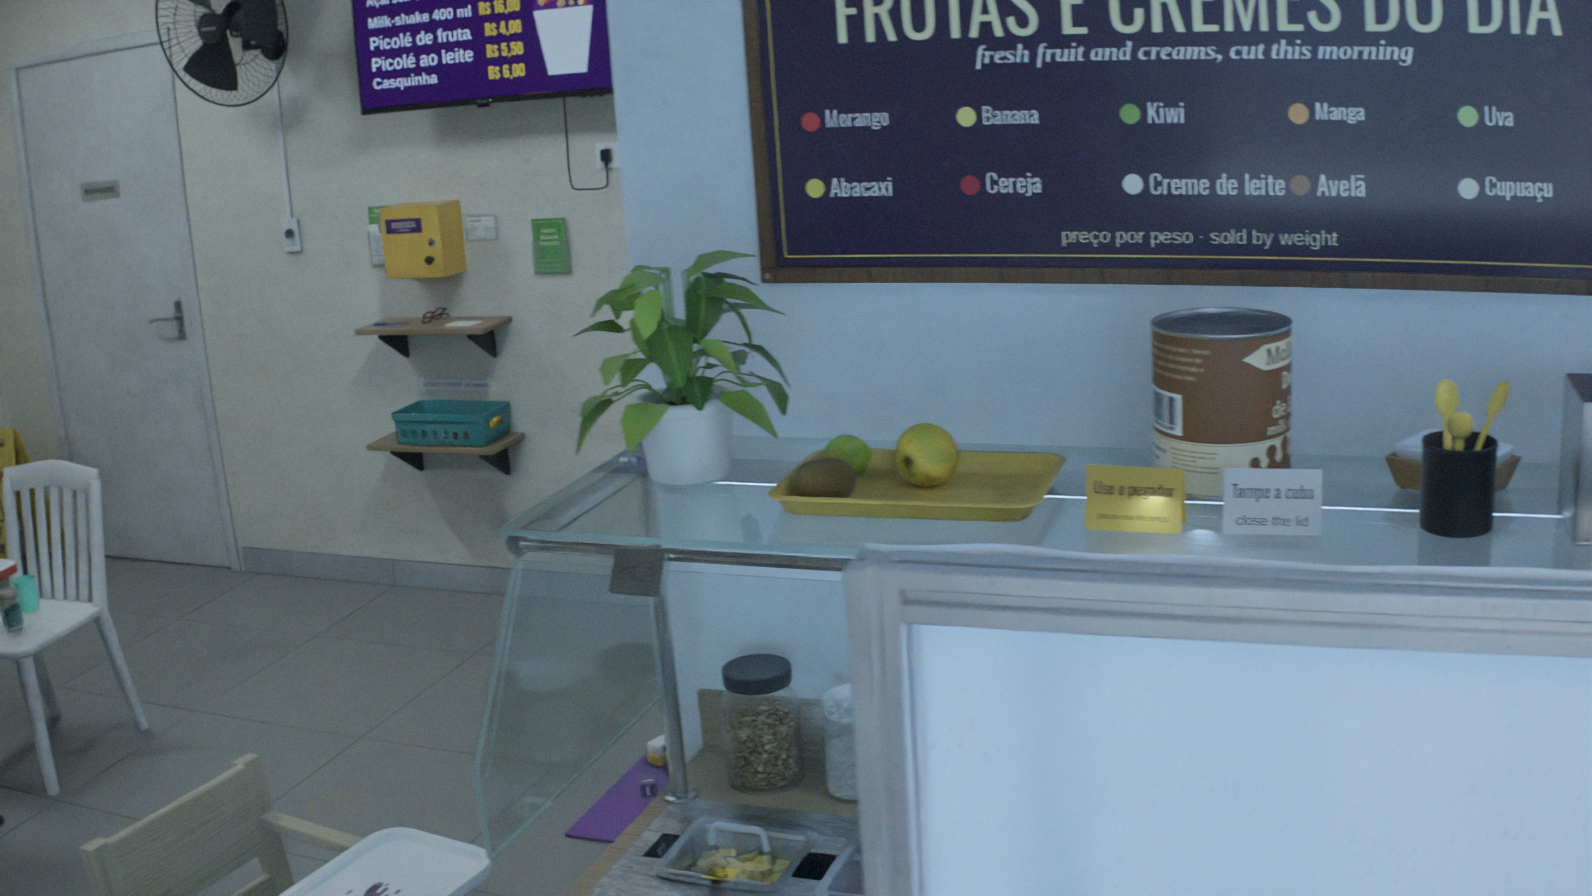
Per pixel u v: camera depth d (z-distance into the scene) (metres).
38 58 5.795
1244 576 1.063
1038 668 1.172
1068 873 1.207
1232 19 1.820
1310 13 1.786
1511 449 1.636
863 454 1.833
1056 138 1.937
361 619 5.539
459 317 5.422
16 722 4.764
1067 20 1.889
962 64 1.950
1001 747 1.204
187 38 5.125
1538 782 1.063
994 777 1.213
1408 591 1.007
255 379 5.838
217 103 5.271
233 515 6.068
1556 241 1.757
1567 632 0.978
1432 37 1.743
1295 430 1.946
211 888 3.745
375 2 5.015
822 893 1.931
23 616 4.464
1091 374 2.018
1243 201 1.879
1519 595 0.982
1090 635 1.142
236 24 5.100
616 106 2.135
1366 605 1.014
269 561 6.055
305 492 5.901
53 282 6.095
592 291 5.238
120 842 2.226
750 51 2.030
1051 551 1.139
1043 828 1.209
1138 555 1.115
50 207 5.993
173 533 6.220
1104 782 1.170
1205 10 1.828
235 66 5.114
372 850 2.351
